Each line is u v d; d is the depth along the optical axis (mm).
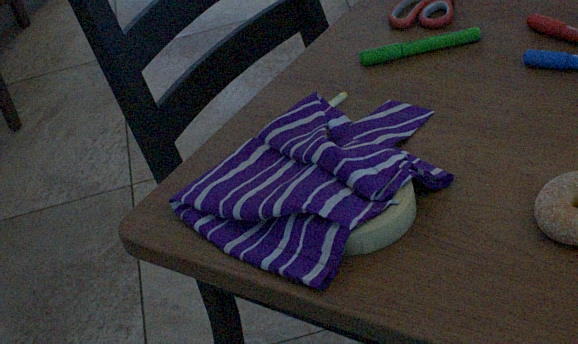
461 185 1093
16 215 2567
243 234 1097
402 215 1042
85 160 2686
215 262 1079
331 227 1039
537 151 1109
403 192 1063
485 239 1025
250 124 1254
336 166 1082
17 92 3015
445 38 1284
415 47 1286
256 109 1275
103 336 2185
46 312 2277
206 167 1206
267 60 2873
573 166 1080
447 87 1229
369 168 1080
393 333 965
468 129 1161
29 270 2397
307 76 1307
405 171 1074
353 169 1072
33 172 2692
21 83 3049
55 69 3071
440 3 1356
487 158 1117
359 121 1202
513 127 1148
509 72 1227
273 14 1685
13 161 2749
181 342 2126
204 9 1596
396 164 1083
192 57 2965
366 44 1336
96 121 2814
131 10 3253
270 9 1683
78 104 2898
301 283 1031
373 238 1035
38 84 3025
